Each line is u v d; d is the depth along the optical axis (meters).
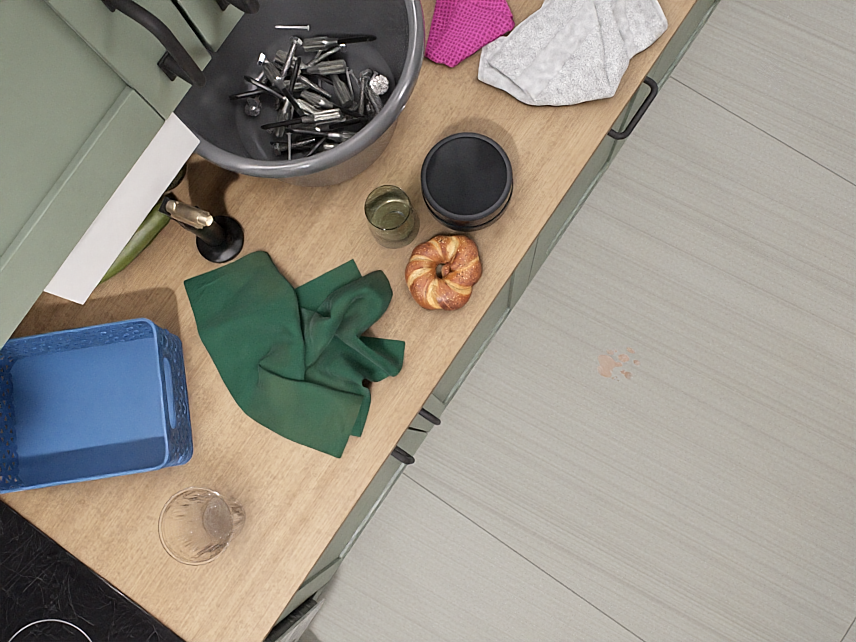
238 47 1.230
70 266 0.894
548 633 2.012
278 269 1.250
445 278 1.201
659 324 2.091
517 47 1.246
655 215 2.129
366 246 1.245
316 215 1.257
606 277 2.117
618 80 1.225
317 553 1.190
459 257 1.196
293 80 1.226
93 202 0.730
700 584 2.001
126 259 1.243
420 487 2.081
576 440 2.068
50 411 1.240
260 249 1.257
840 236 2.087
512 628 2.020
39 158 0.647
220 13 0.731
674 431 2.054
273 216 1.262
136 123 0.718
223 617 1.188
